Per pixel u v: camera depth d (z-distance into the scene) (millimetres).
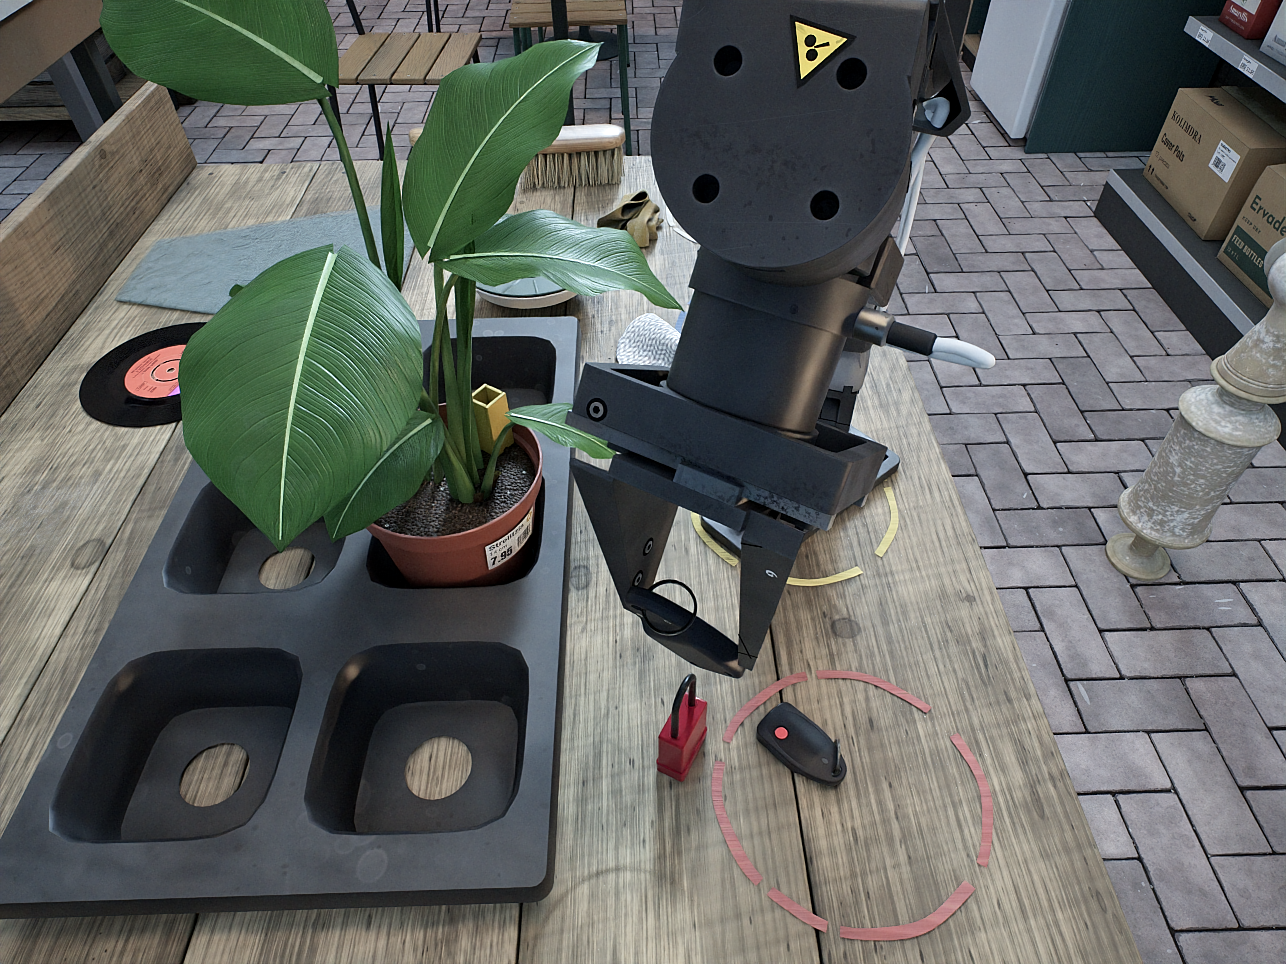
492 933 494
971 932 492
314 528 713
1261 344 1303
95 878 465
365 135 3178
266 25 456
